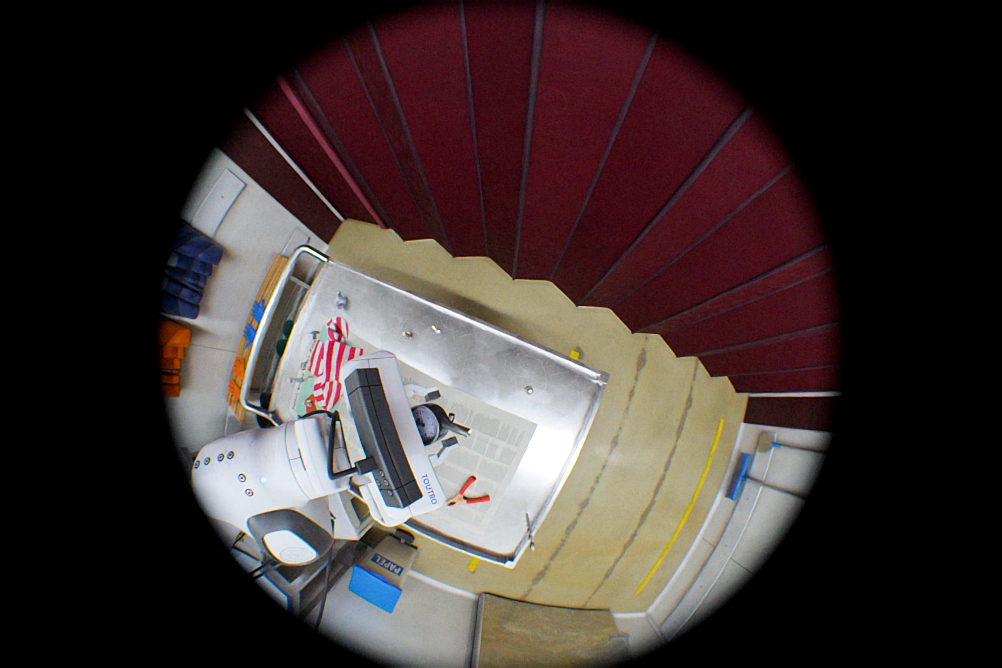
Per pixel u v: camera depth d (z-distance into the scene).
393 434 0.170
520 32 0.199
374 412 0.164
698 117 0.221
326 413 0.198
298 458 0.135
